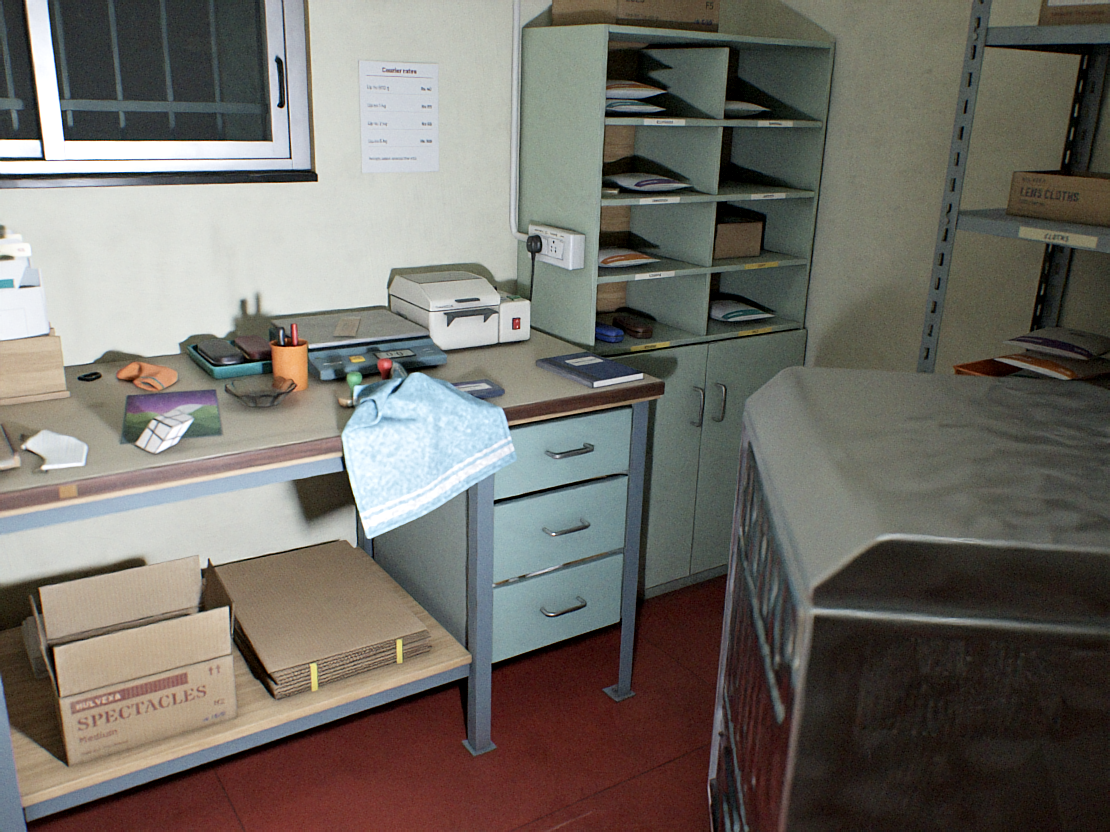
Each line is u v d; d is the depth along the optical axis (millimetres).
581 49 2331
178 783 2092
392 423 1837
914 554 1094
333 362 2116
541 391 2086
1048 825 1173
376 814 2023
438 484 1912
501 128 2589
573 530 2152
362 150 2390
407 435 1842
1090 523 1143
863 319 2777
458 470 1933
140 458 1644
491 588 2111
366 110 2369
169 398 1950
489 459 1965
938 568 1097
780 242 2919
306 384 2045
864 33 2634
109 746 1793
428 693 2431
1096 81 2142
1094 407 1587
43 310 1910
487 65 2517
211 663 1854
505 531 2096
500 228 2671
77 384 2022
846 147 2738
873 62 2624
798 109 2788
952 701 1132
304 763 2167
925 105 2514
